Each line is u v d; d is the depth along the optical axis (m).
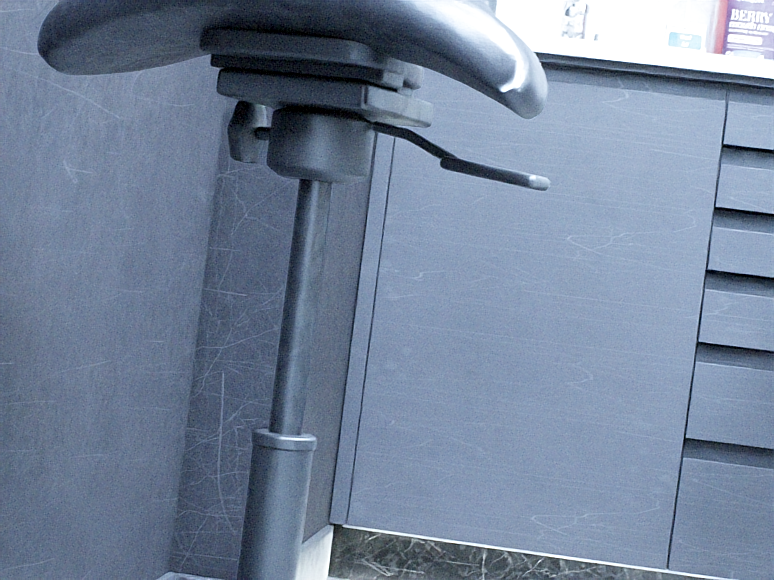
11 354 1.893
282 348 1.623
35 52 1.849
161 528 2.609
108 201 2.162
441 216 3.272
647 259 3.225
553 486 3.249
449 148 3.270
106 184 2.146
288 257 2.658
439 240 3.273
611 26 3.816
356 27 1.471
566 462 3.246
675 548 3.221
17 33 1.792
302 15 1.479
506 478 3.260
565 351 3.245
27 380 1.953
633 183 3.228
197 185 2.568
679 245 3.218
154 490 2.543
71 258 2.051
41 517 2.058
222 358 2.672
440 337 3.274
